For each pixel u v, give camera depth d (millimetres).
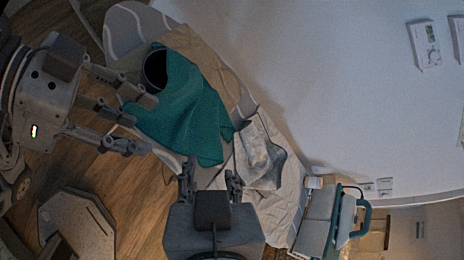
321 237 555
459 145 294
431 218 1371
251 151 453
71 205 450
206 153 359
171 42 338
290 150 643
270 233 491
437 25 155
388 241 1693
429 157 418
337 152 644
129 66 263
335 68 409
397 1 188
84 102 140
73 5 445
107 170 805
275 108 618
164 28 324
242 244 123
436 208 1386
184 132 325
